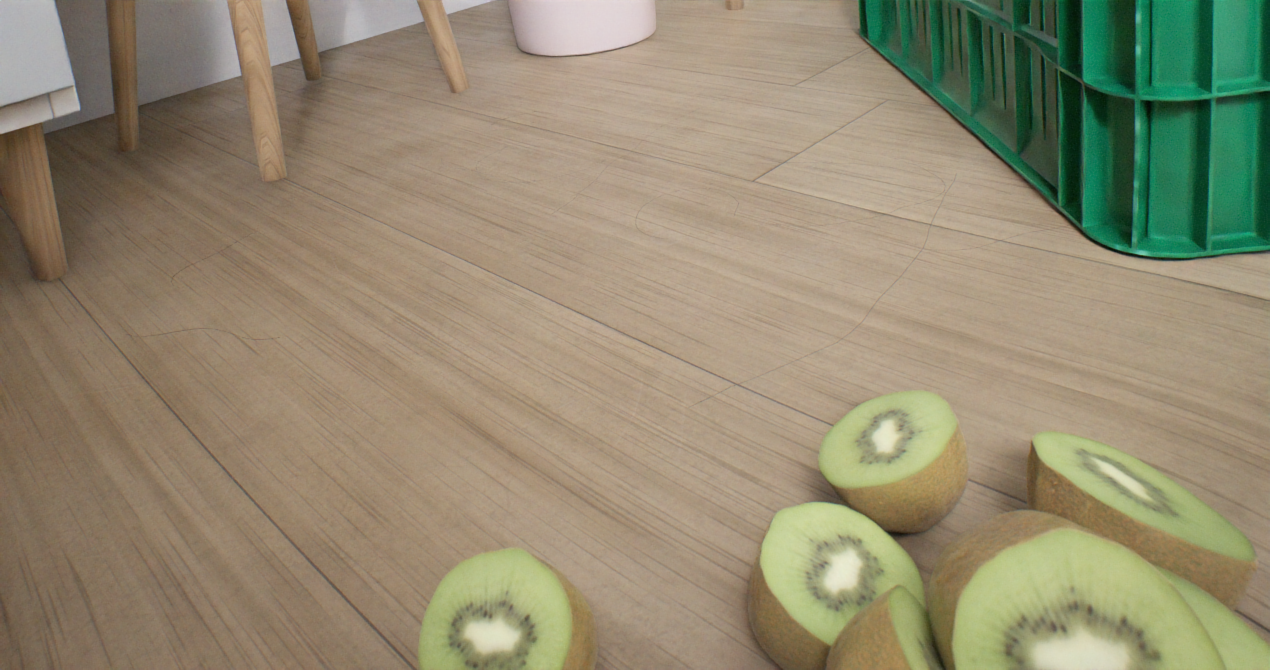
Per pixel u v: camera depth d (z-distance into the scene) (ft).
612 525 1.130
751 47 3.198
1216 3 1.385
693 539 1.087
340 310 1.775
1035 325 1.396
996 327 1.411
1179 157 1.492
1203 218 1.468
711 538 1.084
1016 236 1.677
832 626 0.806
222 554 1.155
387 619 1.021
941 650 0.706
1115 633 0.694
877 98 2.517
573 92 2.965
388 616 1.026
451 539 1.142
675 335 1.531
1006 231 1.702
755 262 1.732
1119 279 1.473
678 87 2.862
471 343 1.594
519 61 3.458
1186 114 1.473
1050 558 0.700
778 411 1.302
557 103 2.873
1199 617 0.760
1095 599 0.697
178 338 1.748
